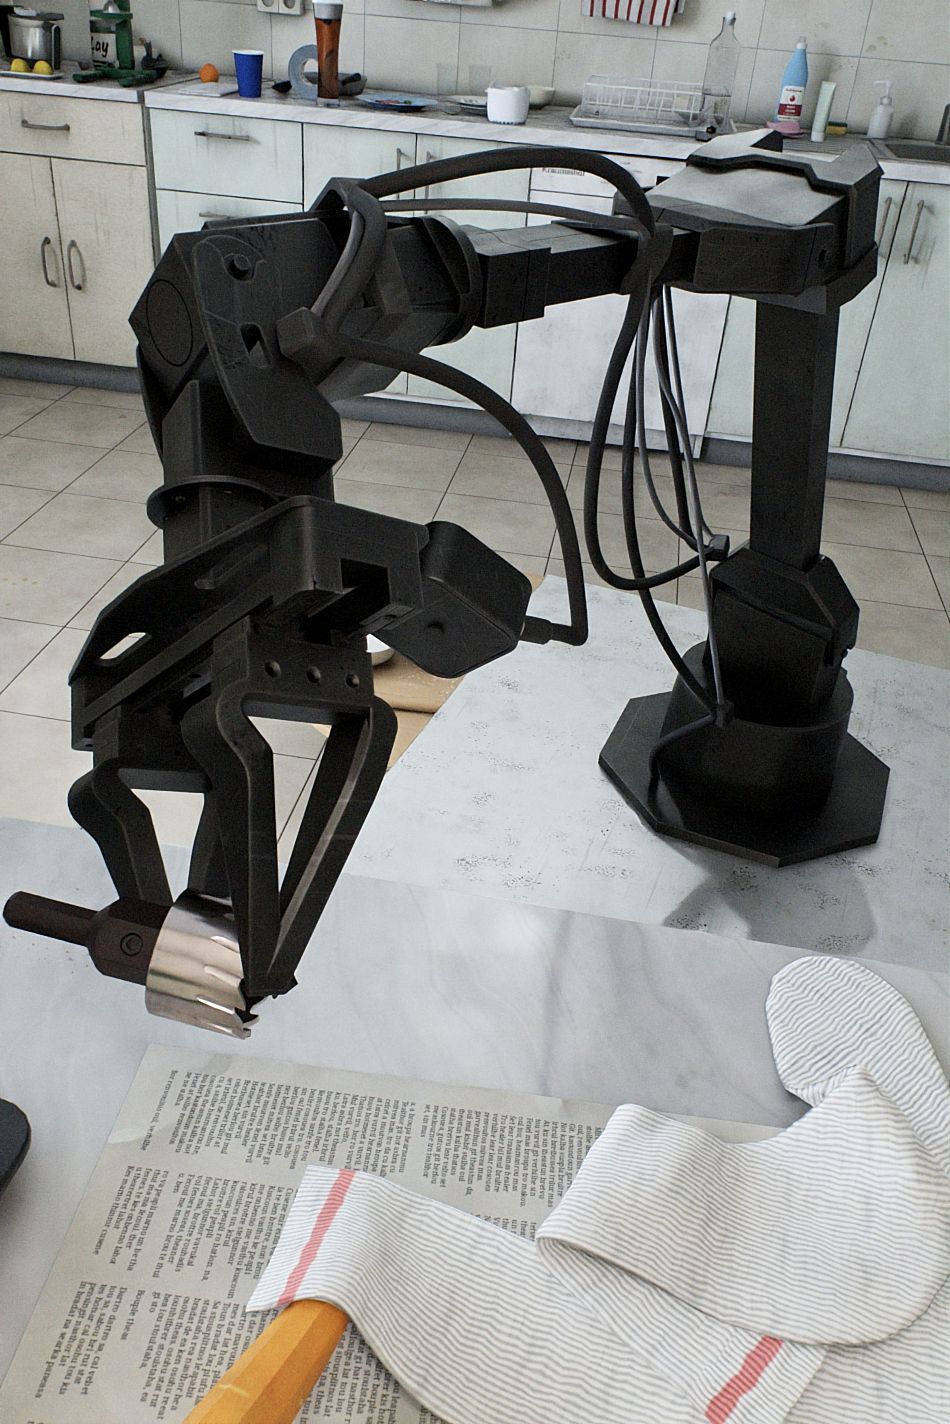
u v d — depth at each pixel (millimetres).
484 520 3122
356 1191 425
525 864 758
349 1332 389
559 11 3441
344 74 3536
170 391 375
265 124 3208
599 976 533
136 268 3495
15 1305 390
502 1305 397
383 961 532
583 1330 391
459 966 533
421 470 3388
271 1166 439
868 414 3361
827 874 770
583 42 3473
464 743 868
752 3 3349
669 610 1068
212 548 293
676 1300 400
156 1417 363
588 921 563
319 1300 369
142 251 3464
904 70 3375
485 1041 497
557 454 3570
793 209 525
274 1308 394
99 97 3224
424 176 382
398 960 533
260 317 346
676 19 3402
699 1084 486
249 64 3181
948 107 3311
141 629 341
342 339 351
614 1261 401
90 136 3309
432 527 382
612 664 980
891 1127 441
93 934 302
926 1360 391
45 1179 429
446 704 911
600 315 3336
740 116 3510
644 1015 516
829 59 3392
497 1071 484
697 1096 481
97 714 360
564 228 483
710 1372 378
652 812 798
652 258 470
